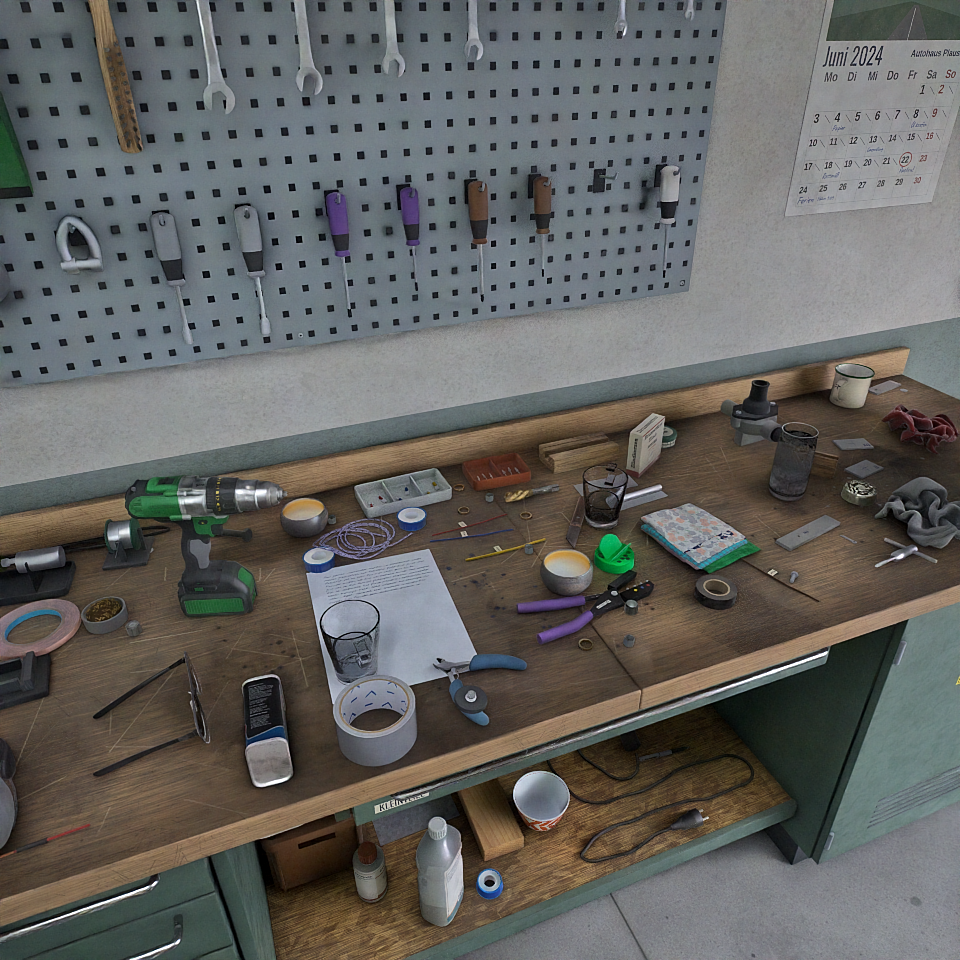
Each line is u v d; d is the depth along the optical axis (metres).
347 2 1.082
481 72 1.195
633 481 1.471
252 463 1.399
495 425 1.538
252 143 1.123
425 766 0.915
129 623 1.110
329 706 0.989
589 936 1.598
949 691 1.458
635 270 1.475
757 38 1.367
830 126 1.512
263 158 1.138
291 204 1.184
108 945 0.924
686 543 1.264
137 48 1.018
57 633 1.102
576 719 0.982
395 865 1.536
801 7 1.369
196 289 1.193
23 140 1.020
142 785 0.887
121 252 1.128
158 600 1.180
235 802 0.866
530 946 1.582
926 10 1.466
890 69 1.500
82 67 1.006
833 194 1.595
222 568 1.128
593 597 1.155
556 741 1.007
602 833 1.586
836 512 1.372
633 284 1.490
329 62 1.110
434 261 1.316
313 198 1.192
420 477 1.477
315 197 1.193
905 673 1.355
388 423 1.465
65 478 1.285
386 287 1.306
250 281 1.217
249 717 0.883
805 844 1.647
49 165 1.044
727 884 1.692
